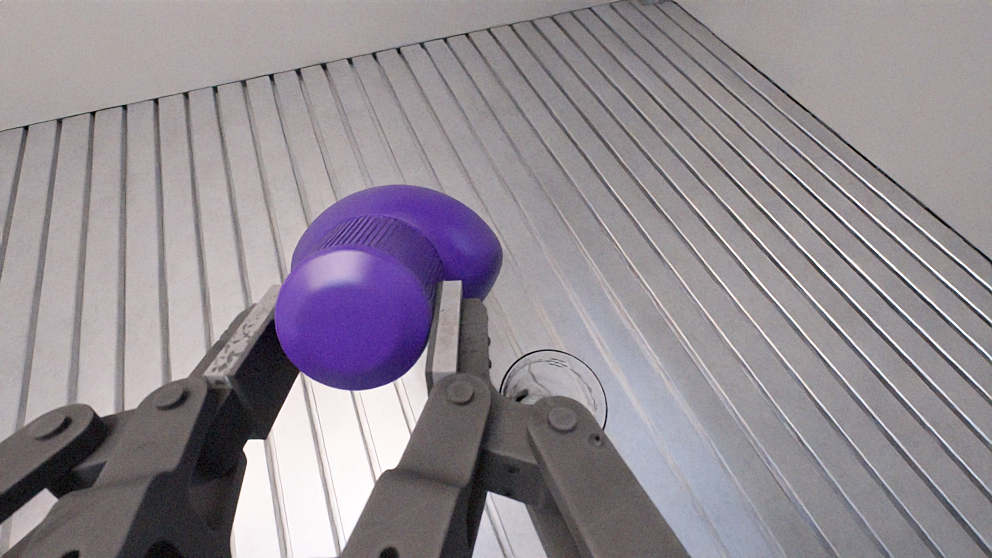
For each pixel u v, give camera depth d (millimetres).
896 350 495
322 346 89
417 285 92
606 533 55
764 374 471
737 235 571
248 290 523
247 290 523
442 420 72
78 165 607
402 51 772
